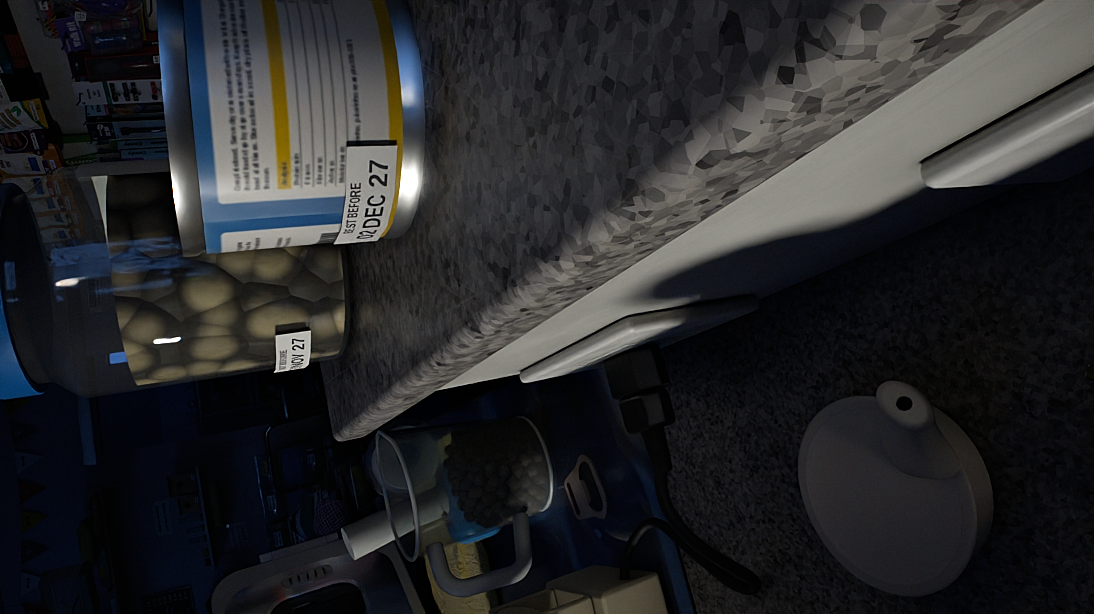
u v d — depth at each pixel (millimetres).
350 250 229
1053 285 195
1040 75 107
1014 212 203
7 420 4392
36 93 1679
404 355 182
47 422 4506
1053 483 200
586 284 111
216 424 7932
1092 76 108
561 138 92
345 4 138
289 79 128
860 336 264
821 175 135
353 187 142
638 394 301
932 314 235
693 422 366
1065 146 133
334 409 306
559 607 383
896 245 245
